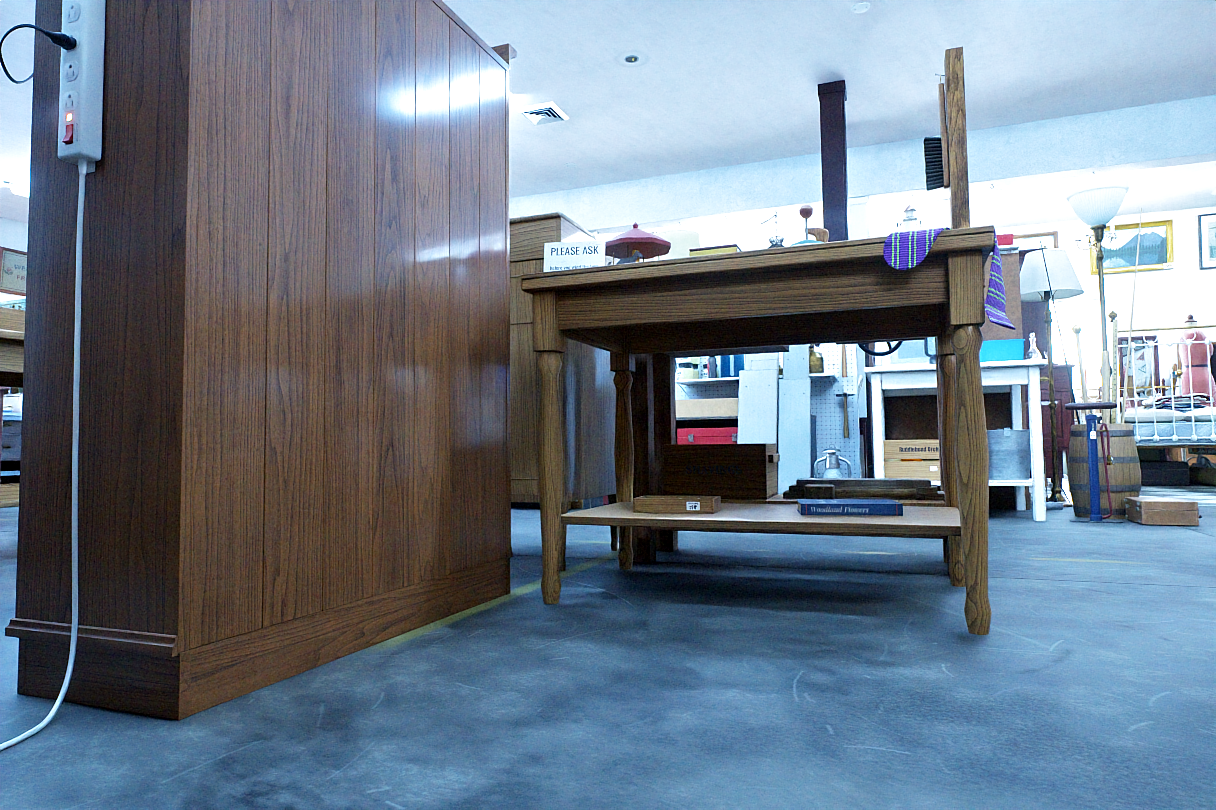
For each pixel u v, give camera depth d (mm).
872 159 7490
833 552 2557
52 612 1123
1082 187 4159
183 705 1034
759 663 1267
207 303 1093
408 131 1563
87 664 1097
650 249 2153
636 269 1694
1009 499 4124
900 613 1627
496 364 1875
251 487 1156
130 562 1070
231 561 1117
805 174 7720
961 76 2108
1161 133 6620
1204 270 8935
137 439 1077
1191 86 6336
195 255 1075
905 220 1930
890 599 1775
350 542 1359
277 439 1207
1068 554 2451
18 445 6814
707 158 7803
